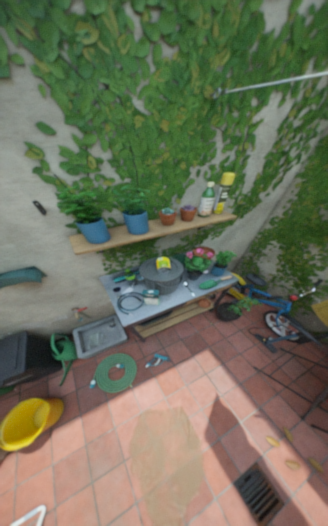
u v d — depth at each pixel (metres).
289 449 0.988
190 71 0.460
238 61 0.484
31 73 0.358
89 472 0.926
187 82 0.473
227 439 1.022
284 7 0.439
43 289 0.912
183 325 1.633
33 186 0.520
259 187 0.989
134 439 1.025
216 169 0.756
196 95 0.507
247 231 1.393
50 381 1.270
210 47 0.437
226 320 1.588
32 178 0.503
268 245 1.471
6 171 0.466
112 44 0.369
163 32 0.385
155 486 0.888
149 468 0.936
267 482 0.896
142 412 1.125
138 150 0.560
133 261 1.055
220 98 0.540
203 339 1.521
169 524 0.801
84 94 0.411
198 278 1.092
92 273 0.979
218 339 1.520
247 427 1.063
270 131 0.721
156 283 0.819
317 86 0.649
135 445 1.006
